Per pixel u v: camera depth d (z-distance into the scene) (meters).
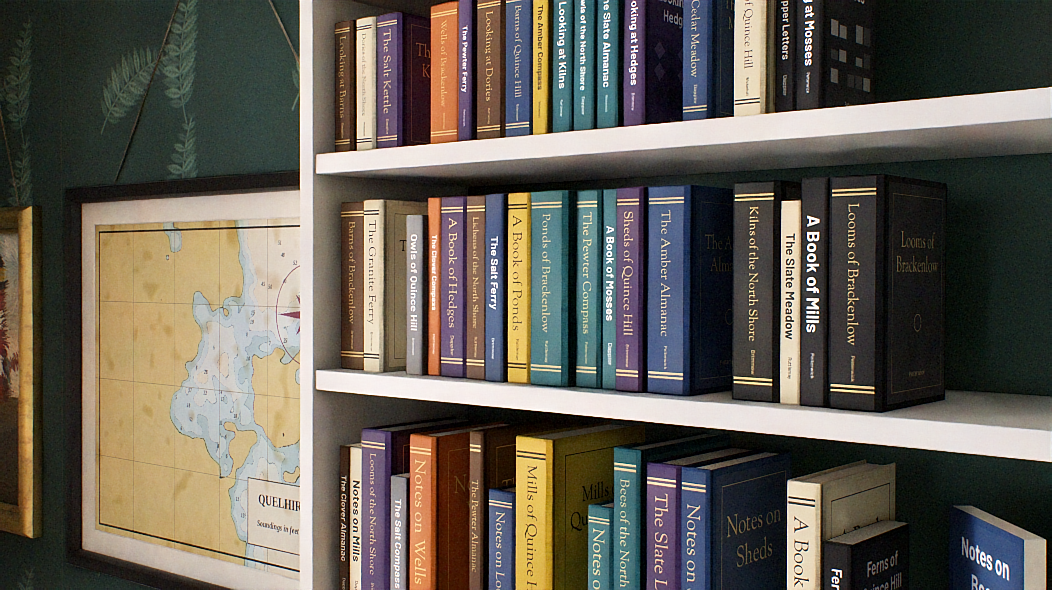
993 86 1.129
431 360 1.288
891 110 0.930
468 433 1.315
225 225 1.929
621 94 1.129
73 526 2.195
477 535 1.235
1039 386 1.106
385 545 1.322
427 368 1.295
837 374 0.982
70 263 2.188
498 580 1.224
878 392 0.964
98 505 2.172
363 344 1.355
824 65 1.002
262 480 1.877
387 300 1.329
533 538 1.188
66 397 2.201
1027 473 1.114
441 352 1.274
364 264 1.337
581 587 1.216
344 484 1.374
